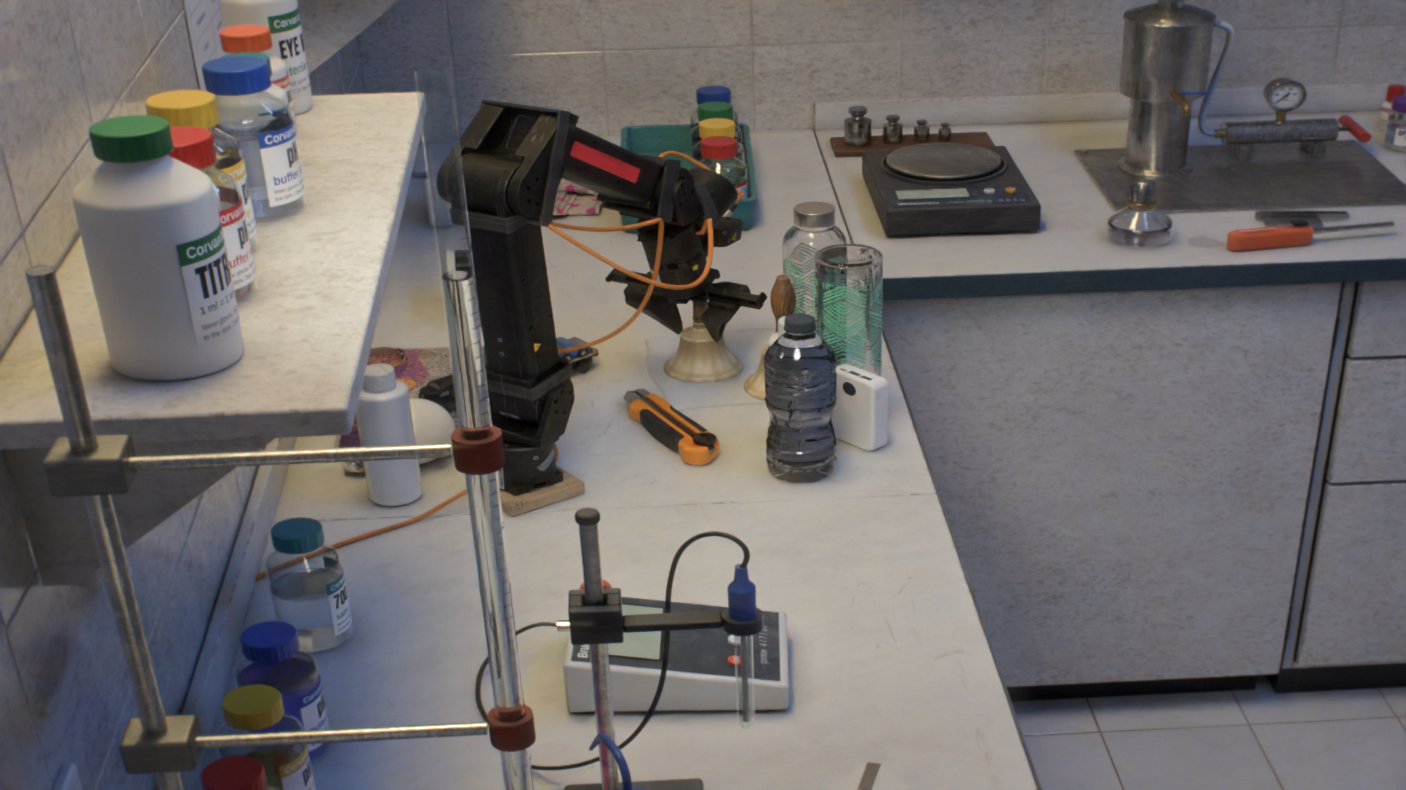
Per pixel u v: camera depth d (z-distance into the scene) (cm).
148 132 106.8
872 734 158.2
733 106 296.5
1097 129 296.3
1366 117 299.3
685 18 288.4
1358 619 283.2
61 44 134.4
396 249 256.4
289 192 136.5
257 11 152.8
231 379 113.3
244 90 132.1
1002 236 257.0
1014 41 293.6
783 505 192.6
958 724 159.2
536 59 290.4
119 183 107.5
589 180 186.7
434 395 208.5
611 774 143.6
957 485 265.8
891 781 152.6
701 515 191.1
